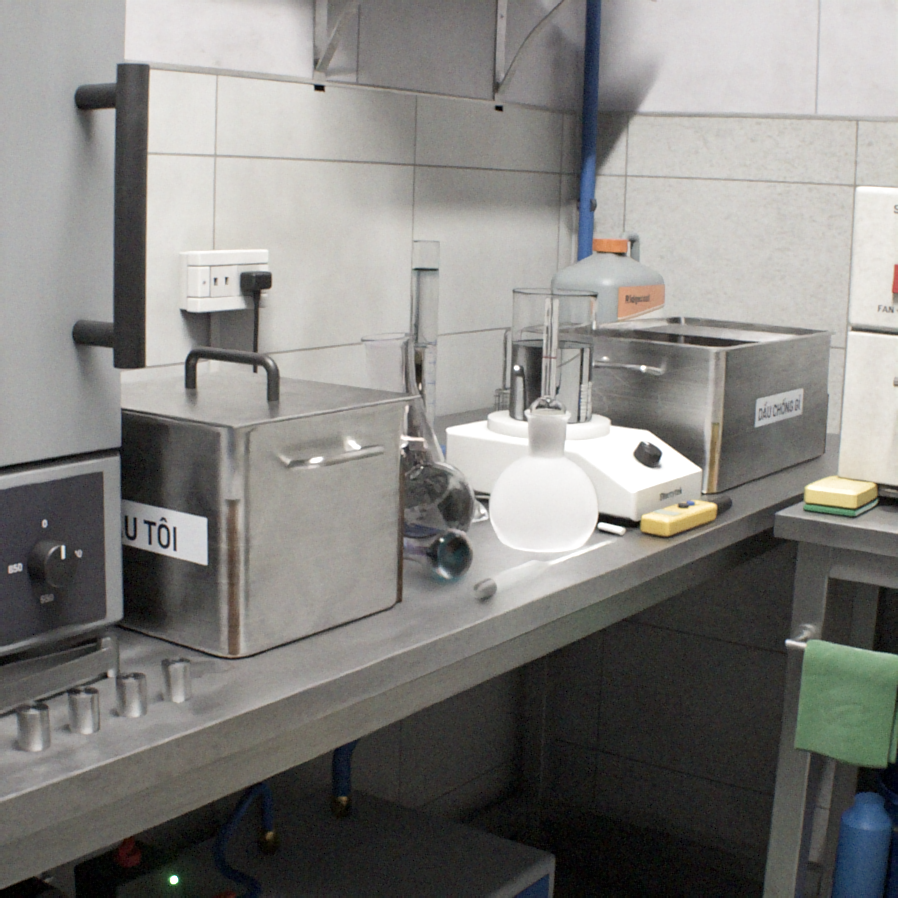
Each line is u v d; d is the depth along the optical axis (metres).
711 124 2.245
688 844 2.271
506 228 2.251
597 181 2.378
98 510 1.001
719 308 2.279
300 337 1.887
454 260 2.148
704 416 1.626
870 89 2.088
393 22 1.963
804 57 2.142
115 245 0.921
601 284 2.108
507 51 2.198
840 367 2.172
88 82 0.941
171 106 1.646
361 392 1.142
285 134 1.812
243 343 1.800
